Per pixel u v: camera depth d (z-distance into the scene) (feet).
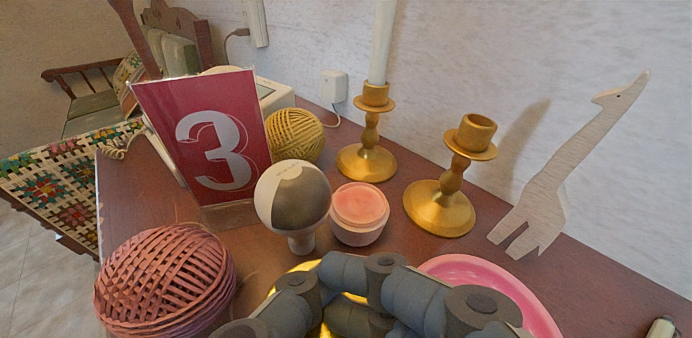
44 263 2.871
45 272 2.771
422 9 0.817
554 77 0.626
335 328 0.275
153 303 0.351
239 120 0.637
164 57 3.023
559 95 0.637
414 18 0.857
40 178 1.675
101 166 1.007
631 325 0.516
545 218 0.554
